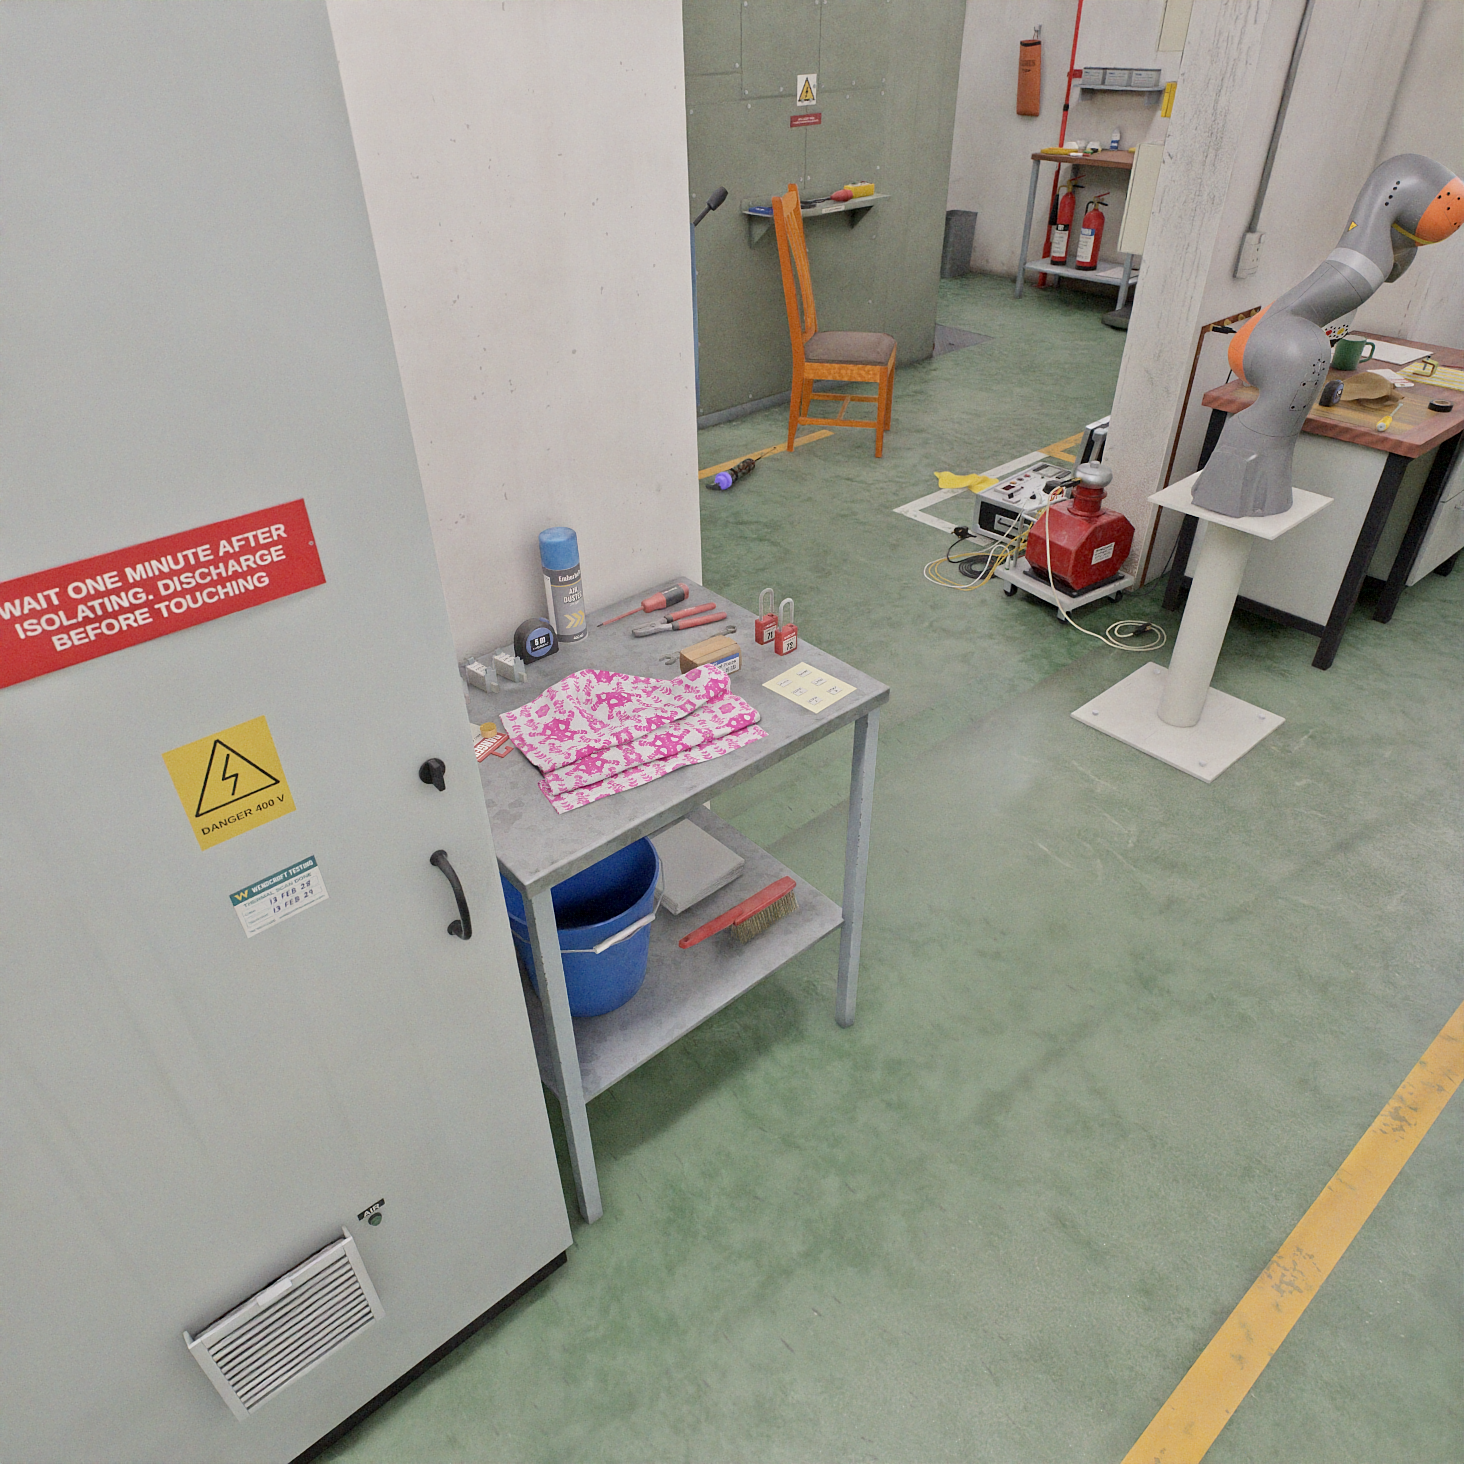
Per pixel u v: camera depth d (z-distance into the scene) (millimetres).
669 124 1604
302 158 765
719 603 1942
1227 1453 1537
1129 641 3448
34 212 677
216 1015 1047
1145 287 3264
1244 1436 1555
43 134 663
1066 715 3104
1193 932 2384
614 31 1484
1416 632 3461
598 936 1676
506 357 1595
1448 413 3008
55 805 852
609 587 1934
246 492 843
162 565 824
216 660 888
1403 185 2300
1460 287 3771
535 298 1584
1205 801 2765
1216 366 3401
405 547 958
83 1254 1069
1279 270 3396
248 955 1041
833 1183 1898
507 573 1771
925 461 4803
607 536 1878
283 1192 1219
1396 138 3443
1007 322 6780
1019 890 2506
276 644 917
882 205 5374
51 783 842
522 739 1590
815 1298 1731
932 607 3664
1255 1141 1950
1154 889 2500
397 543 951
